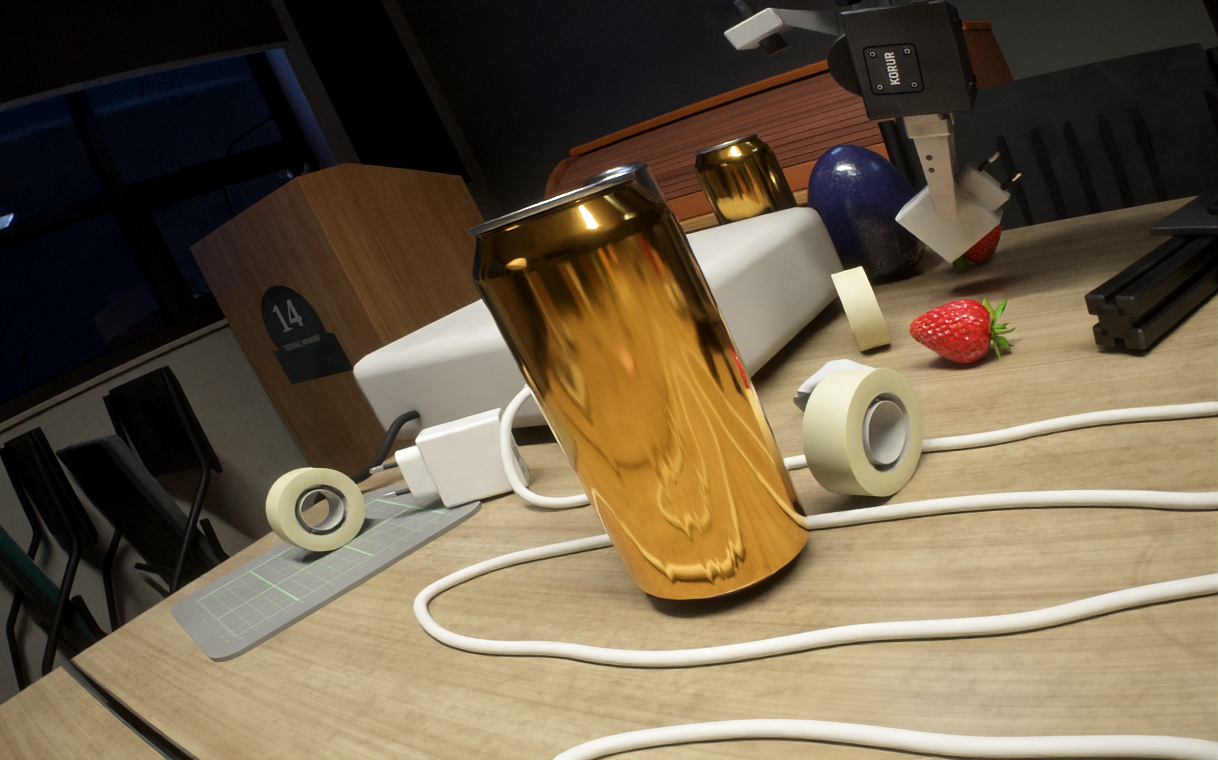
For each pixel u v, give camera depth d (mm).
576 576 326
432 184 1847
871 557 259
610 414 237
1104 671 160
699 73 2295
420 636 318
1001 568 222
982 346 372
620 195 229
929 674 191
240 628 378
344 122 2505
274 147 2415
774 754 184
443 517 443
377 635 331
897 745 166
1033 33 1693
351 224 1666
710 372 239
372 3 2632
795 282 502
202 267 1980
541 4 2442
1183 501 200
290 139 2462
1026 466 272
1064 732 148
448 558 391
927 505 268
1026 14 1675
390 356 565
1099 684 157
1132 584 185
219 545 1496
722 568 251
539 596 320
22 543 1608
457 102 2848
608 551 339
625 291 226
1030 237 580
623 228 223
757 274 467
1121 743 130
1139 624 169
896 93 392
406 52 2727
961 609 212
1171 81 692
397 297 1731
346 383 1846
